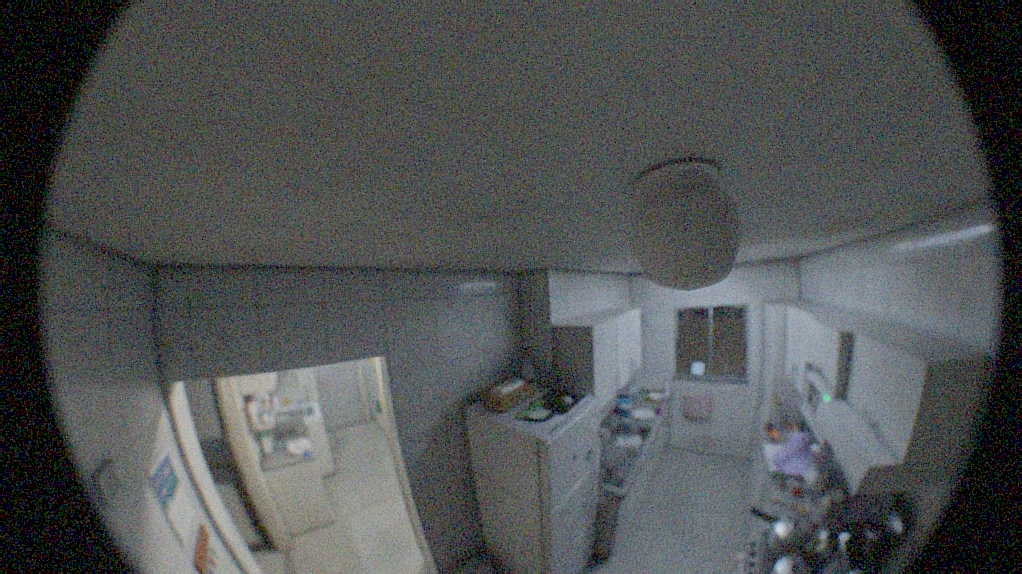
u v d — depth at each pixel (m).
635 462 1.682
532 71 0.158
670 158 0.289
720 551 1.112
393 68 0.137
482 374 1.646
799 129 0.170
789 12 0.060
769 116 0.168
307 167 0.236
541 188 0.396
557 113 0.211
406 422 1.202
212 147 0.137
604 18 0.108
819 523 0.517
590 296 2.310
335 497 1.994
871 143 0.131
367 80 0.142
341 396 3.799
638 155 0.288
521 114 0.211
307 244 0.576
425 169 0.300
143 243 0.239
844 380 0.637
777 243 1.001
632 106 0.195
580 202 0.470
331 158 0.232
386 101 0.169
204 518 0.325
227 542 0.364
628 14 0.102
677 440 2.768
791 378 1.368
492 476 1.290
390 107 0.178
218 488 0.885
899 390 0.269
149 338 0.354
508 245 0.876
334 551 1.279
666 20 0.101
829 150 0.185
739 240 0.270
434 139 0.238
